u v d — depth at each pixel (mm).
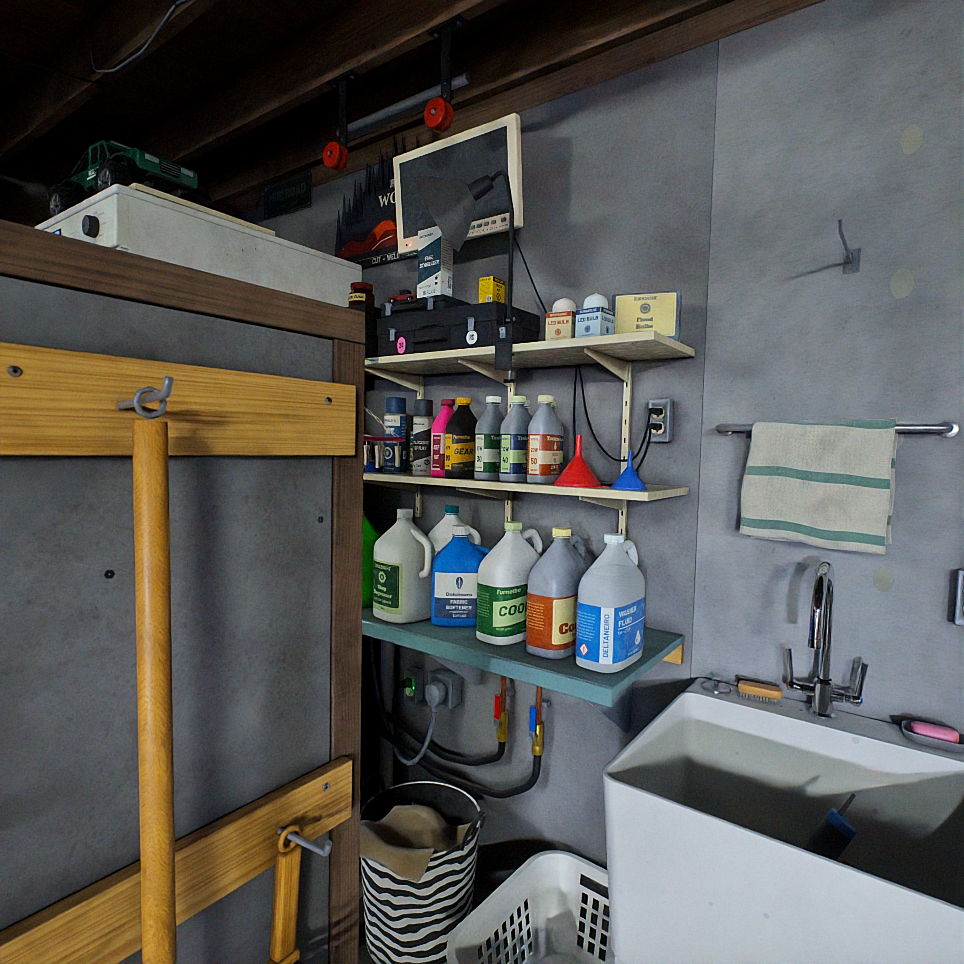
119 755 521
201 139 2239
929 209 1249
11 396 429
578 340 1403
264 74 2000
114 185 1450
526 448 1576
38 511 464
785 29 1394
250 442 583
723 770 1409
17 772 462
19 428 434
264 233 1769
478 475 1609
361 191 2218
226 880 587
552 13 1704
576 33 1663
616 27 1594
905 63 1264
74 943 481
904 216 1274
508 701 1925
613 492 1365
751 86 1441
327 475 686
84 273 477
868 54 1302
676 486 1555
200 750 581
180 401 526
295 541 656
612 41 1610
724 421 1504
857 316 1330
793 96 1389
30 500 459
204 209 1626
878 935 836
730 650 1515
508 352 1509
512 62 1787
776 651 1452
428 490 2094
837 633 1375
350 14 1750
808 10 1365
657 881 1027
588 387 1720
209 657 583
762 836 917
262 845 618
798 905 895
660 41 1562
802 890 889
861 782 1249
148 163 1658
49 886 483
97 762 507
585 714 1763
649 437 1482
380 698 2166
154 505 453
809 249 1381
